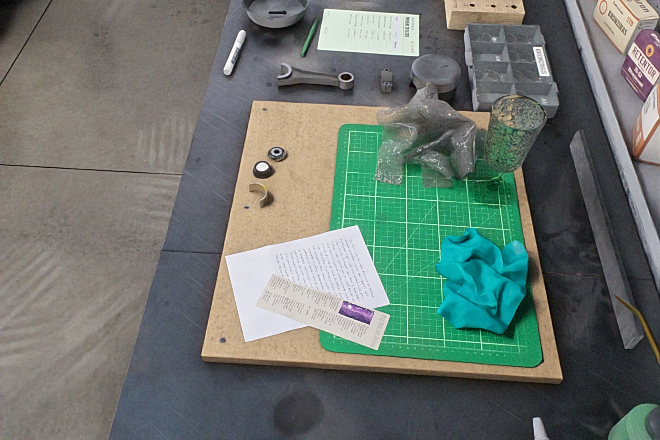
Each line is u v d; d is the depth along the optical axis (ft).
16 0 9.526
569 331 2.827
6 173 7.274
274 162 3.392
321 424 2.539
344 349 2.678
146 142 7.637
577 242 3.149
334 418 2.555
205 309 2.870
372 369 2.662
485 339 2.720
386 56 4.103
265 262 2.966
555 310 2.896
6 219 6.842
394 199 3.225
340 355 2.670
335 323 2.753
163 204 7.012
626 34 2.840
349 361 2.652
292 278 2.913
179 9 9.460
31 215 6.883
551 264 3.061
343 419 2.553
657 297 2.950
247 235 3.072
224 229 3.168
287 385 2.642
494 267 2.893
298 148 3.464
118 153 7.510
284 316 2.781
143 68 8.548
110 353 5.848
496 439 2.512
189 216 3.219
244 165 3.375
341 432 2.519
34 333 5.970
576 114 3.764
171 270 3.005
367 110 3.674
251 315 2.785
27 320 6.057
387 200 3.220
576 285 2.985
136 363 2.697
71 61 8.616
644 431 2.302
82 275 6.394
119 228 6.786
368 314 2.787
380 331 2.734
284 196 3.238
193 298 2.907
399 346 2.691
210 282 2.964
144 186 7.179
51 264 6.475
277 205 3.198
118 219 6.866
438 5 4.490
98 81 8.356
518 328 2.757
